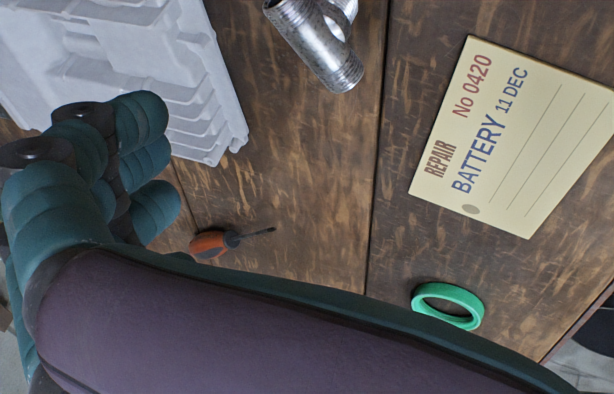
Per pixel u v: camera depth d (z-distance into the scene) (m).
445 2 0.289
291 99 0.399
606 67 0.283
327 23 0.290
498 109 0.330
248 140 0.460
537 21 0.277
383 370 0.058
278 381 0.060
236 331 0.064
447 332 0.062
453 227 0.449
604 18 0.262
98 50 0.404
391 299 0.596
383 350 0.059
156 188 0.176
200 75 0.385
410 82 0.344
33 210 0.092
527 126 0.332
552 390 0.056
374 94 0.365
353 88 0.367
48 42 0.401
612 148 0.323
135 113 0.133
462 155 0.374
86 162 0.116
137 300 0.070
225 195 0.550
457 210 0.424
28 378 0.097
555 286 0.461
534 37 0.286
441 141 0.371
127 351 0.067
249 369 0.061
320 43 0.290
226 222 0.597
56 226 0.087
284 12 0.279
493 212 0.410
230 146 0.440
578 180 0.355
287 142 0.442
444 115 0.351
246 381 0.061
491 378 0.056
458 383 0.056
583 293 0.454
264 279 0.071
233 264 0.682
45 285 0.078
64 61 0.416
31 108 0.451
